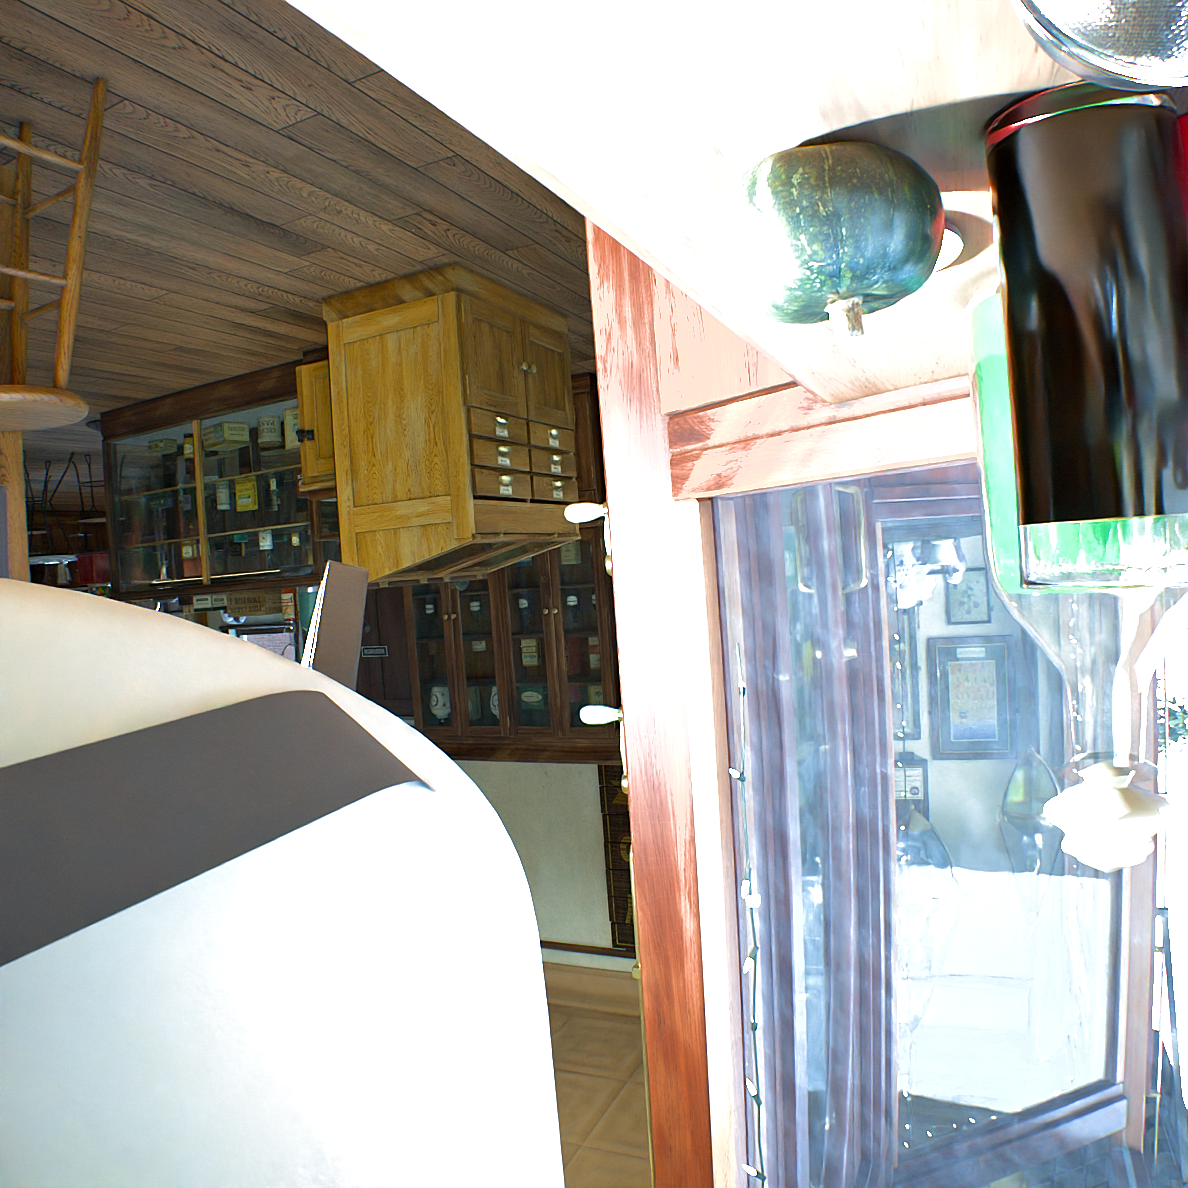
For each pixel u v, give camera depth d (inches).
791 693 50.16
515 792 226.69
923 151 10.56
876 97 9.14
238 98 70.86
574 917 221.95
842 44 8.05
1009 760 178.01
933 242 10.03
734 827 38.79
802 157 9.76
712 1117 39.55
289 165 84.99
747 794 39.05
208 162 81.79
